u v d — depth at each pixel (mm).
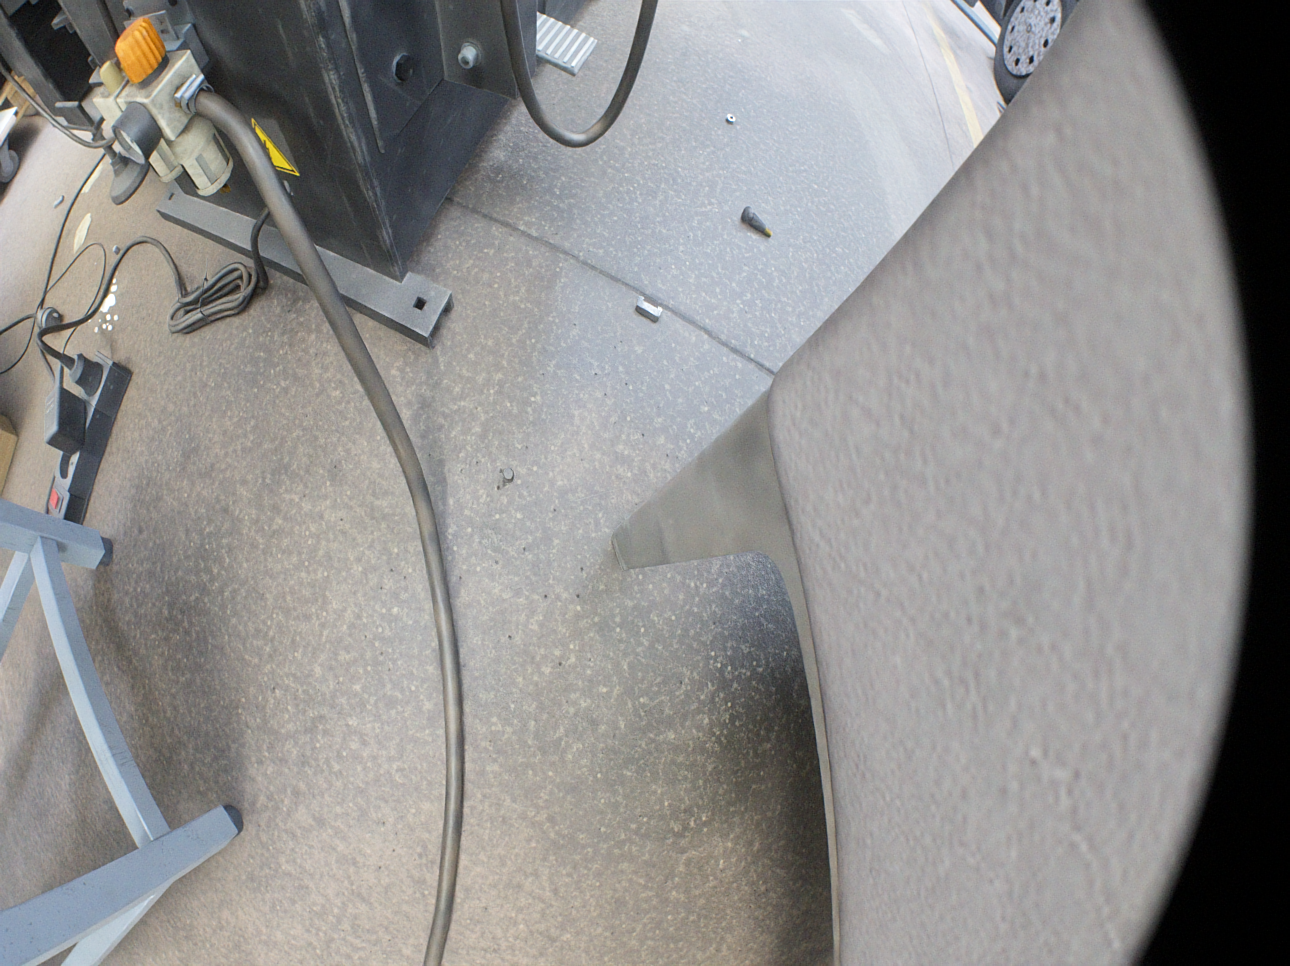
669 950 341
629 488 442
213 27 217
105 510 444
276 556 432
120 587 424
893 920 71
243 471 451
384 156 336
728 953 335
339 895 359
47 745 372
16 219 606
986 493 53
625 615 417
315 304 490
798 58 608
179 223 520
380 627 418
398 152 352
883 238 515
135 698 396
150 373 481
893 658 84
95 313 487
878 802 87
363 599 423
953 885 51
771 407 133
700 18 619
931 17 795
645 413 457
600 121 366
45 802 351
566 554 430
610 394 461
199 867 356
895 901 72
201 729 393
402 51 278
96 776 370
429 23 286
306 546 434
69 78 336
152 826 257
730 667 404
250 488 447
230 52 239
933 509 69
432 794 385
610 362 468
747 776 380
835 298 488
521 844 374
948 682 64
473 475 446
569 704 402
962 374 56
